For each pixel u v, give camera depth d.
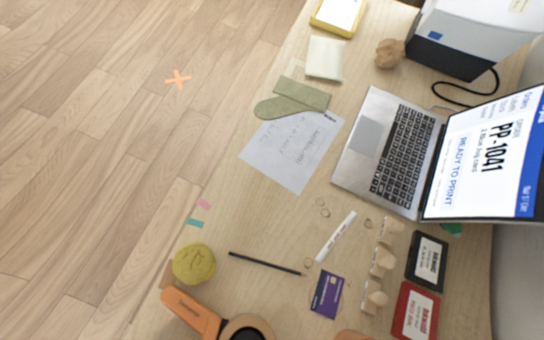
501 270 0.685
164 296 0.564
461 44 0.784
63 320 1.347
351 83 0.840
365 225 0.692
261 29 2.063
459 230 0.699
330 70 0.846
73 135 1.662
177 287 0.586
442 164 0.718
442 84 0.865
